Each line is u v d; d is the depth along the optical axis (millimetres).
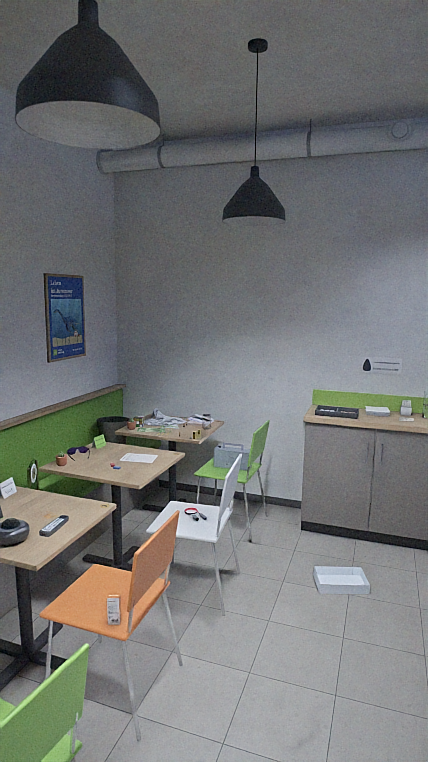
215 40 2342
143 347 4302
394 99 3009
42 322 3406
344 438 3408
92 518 2212
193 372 4180
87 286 3890
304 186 3632
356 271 3607
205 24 2201
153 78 2773
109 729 1948
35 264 3293
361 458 3391
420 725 1979
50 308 3442
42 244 3345
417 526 3337
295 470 4016
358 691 2157
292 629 2569
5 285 3045
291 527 3720
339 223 3592
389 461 3330
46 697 1175
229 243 3893
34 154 3200
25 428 3225
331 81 2776
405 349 3581
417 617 2671
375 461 3362
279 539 3533
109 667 2284
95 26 1049
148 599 2083
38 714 1162
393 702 2096
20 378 3235
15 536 1930
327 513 3538
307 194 3634
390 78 2717
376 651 2409
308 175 3610
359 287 3619
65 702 1262
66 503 2366
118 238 4212
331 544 3468
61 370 3649
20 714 1095
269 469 4091
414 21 2137
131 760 1815
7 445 3076
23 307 3214
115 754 1839
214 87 2887
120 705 2068
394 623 2620
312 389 3861
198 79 2780
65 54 978
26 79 987
